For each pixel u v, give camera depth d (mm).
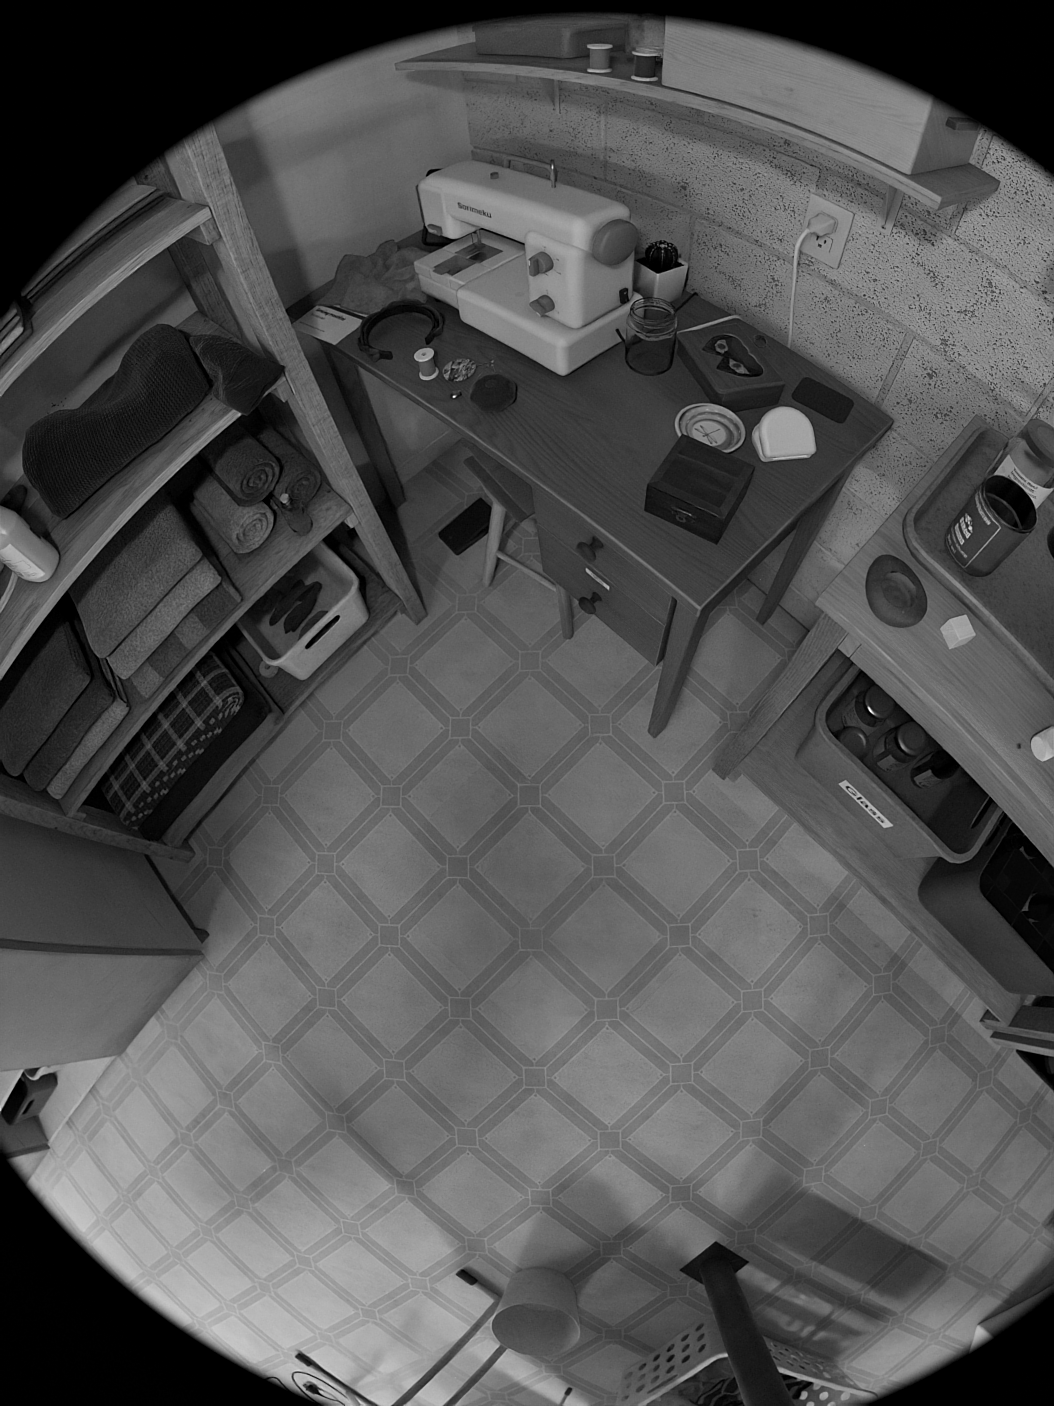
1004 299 558
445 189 682
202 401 732
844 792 1248
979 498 580
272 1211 1168
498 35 451
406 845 1441
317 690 1541
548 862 1432
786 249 753
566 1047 1321
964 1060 1284
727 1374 1004
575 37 432
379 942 1380
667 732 1511
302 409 826
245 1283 1079
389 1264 1142
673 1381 836
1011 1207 1137
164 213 445
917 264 617
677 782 1480
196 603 944
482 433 849
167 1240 1095
